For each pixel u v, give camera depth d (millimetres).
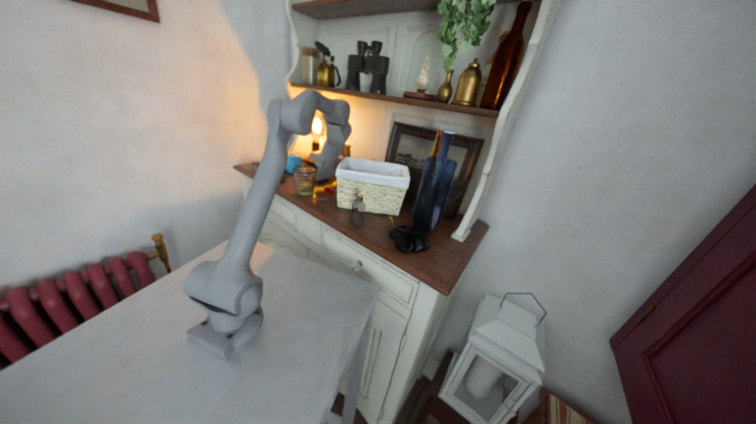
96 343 380
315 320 471
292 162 962
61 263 836
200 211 1147
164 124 923
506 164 739
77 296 770
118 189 885
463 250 626
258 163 990
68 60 697
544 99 638
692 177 518
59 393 319
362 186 707
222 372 367
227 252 388
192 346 396
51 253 809
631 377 557
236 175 1224
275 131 436
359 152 1067
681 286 533
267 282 543
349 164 807
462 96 610
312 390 361
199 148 1047
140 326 414
